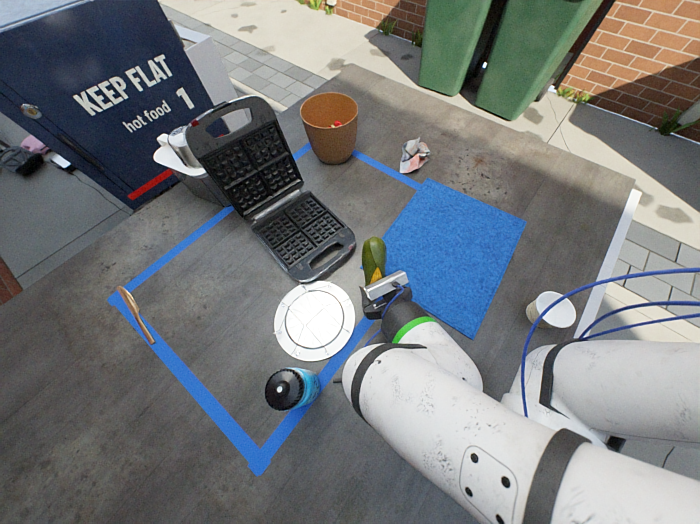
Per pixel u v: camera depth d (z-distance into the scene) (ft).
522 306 2.162
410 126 3.250
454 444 0.636
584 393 1.026
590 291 2.214
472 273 2.292
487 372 1.933
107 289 2.285
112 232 2.567
